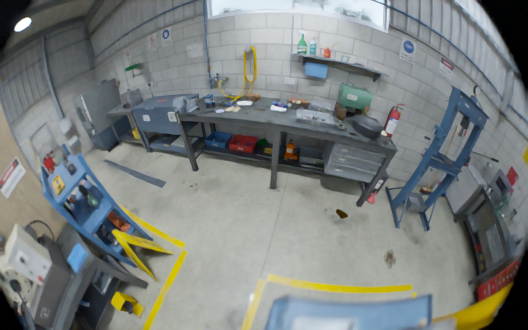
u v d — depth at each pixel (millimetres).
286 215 1698
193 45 1665
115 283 829
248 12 1255
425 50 761
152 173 2211
